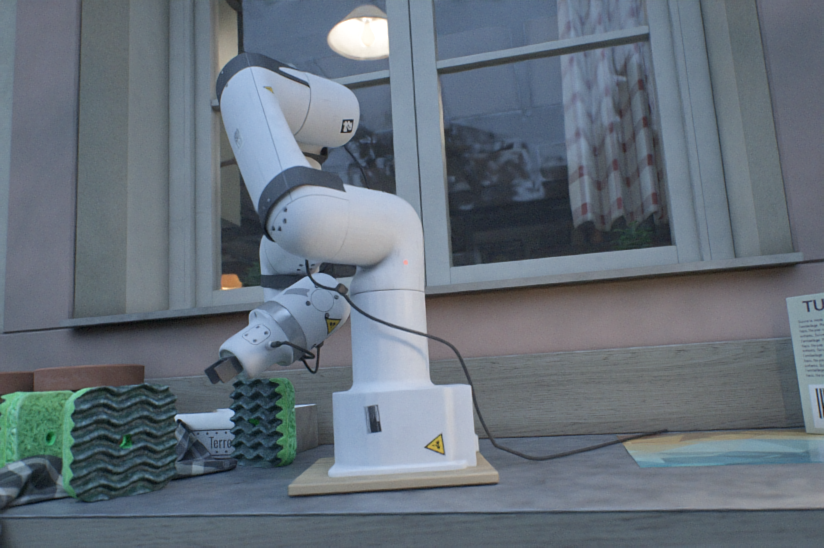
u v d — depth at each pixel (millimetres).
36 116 1215
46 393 716
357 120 771
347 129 764
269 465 755
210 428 876
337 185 605
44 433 708
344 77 1433
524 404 922
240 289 1417
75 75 1209
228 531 498
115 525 521
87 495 588
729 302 887
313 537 481
